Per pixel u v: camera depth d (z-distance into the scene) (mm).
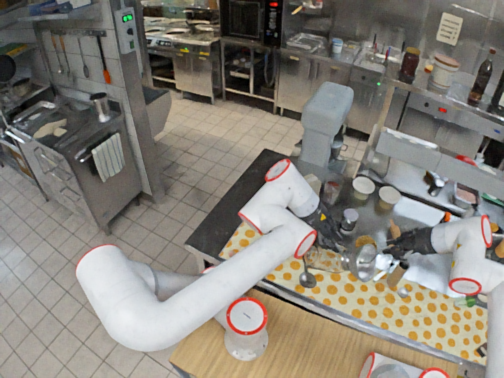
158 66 4217
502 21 2260
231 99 4044
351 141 3374
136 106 2008
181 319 500
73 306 1887
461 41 2655
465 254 576
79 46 1786
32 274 2041
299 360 910
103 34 1645
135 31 1674
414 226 1333
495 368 395
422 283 1111
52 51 2029
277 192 744
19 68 2481
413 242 759
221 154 3150
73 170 1799
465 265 560
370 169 1679
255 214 730
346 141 3370
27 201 2613
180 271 2149
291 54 3121
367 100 3018
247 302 848
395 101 2862
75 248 2250
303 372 880
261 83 3978
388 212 1399
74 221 2455
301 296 1091
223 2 3069
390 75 1215
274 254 634
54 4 1485
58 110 2086
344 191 1501
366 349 927
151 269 626
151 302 506
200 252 1233
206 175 2910
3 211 2504
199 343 950
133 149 2264
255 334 787
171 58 4844
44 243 2265
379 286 1111
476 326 949
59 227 2399
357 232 1311
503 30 2309
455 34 2644
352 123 3277
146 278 590
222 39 3421
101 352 1674
